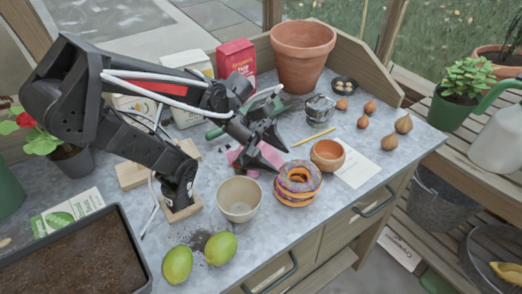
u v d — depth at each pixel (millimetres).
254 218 667
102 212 634
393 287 1405
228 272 584
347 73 1048
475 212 1137
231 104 599
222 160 792
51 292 533
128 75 388
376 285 1411
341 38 1010
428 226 1288
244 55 867
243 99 644
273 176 752
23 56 705
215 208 687
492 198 843
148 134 535
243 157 608
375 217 1048
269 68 1105
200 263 598
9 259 574
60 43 388
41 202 707
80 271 554
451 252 1259
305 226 652
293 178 721
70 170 723
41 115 358
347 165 775
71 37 386
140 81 438
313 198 680
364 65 974
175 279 540
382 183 749
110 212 645
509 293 1153
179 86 498
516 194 809
